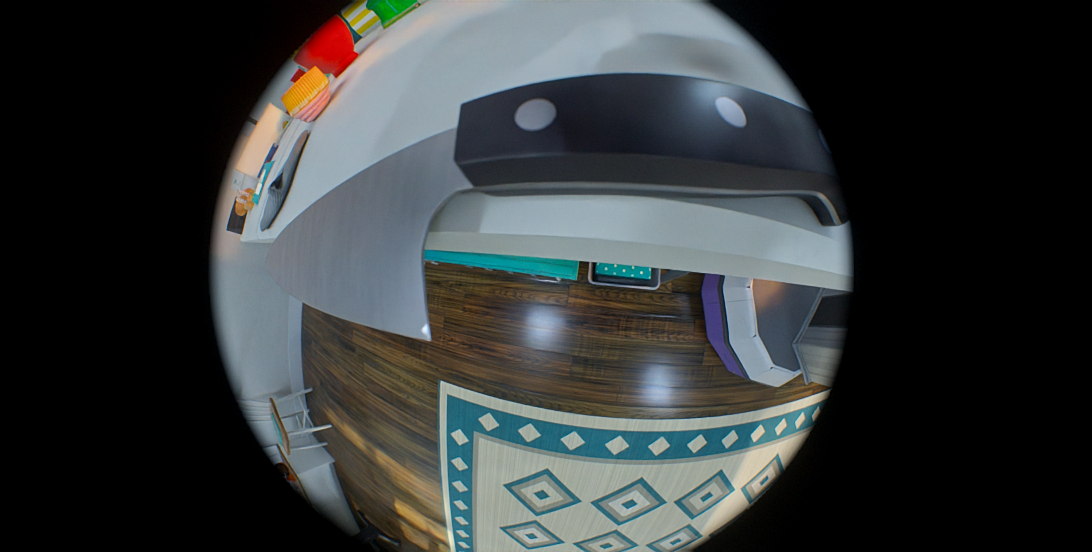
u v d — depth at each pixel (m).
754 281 0.399
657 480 0.546
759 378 0.382
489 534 0.640
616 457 0.618
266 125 0.298
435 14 0.119
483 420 0.769
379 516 0.817
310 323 1.224
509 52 0.064
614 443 0.633
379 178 0.052
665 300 0.683
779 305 0.362
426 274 0.941
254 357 0.768
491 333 0.822
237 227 0.339
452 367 0.841
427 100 0.070
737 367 0.451
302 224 0.068
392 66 0.098
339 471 0.980
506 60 0.063
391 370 0.923
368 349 0.985
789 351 0.326
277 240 0.083
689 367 0.619
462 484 0.735
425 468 0.796
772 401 0.464
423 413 0.844
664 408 0.616
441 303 0.898
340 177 0.080
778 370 0.331
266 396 0.786
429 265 0.944
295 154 0.119
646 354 0.671
